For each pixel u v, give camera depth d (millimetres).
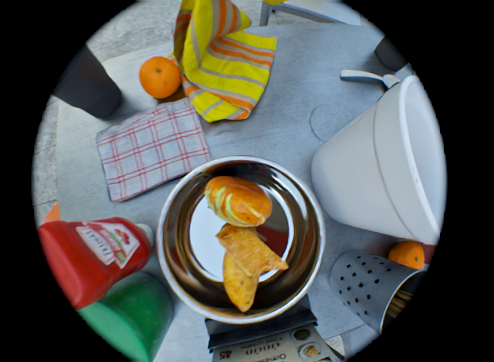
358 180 176
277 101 310
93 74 221
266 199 213
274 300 224
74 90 209
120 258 176
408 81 119
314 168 282
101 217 282
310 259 227
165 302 245
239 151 299
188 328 265
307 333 219
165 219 219
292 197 262
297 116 308
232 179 224
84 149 294
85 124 300
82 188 287
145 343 161
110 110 294
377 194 155
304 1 546
